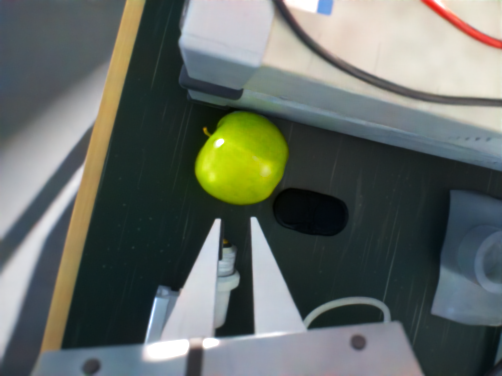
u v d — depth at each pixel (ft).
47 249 3.359
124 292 1.230
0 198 3.274
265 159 1.086
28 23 3.323
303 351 0.484
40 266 3.346
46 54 3.358
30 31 3.327
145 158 1.245
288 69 0.548
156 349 0.476
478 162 1.238
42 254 3.350
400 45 0.586
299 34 0.536
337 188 1.394
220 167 1.064
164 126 1.259
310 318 1.066
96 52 3.452
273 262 0.749
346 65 0.552
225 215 1.304
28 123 3.325
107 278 1.218
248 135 1.080
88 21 3.436
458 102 0.595
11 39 3.293
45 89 3.356
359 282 1.414
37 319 3.338
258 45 0.533
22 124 3.314
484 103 0.606
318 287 1.378
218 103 1.174
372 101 0.612
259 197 1.129
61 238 3.386
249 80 0.694
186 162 1.275
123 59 1.239
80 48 3.421
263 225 1.333
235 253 1.223
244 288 1.318
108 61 3.476
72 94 3.407
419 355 1.472
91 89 3.443
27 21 3.321
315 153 1.375
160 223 1.256
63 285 1.198
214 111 1.295
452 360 1.505
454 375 1.508
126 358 0.463
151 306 1.249
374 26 0.576
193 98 1.193
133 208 1.237
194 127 1.280
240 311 1.315
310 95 0.698
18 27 3.305
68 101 3.400
